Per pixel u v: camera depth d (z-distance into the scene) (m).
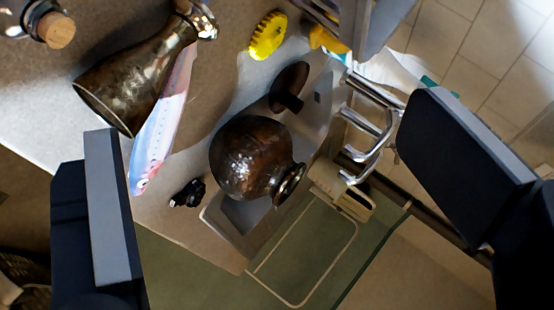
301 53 0.721
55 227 0.067
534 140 0.858
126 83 0.322
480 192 0.090
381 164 1.525
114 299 0.054
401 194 1.592
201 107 0.553
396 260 2.067
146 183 0.474
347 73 0.999
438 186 0.103
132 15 0.352
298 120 1.291
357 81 0.995
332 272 2.077
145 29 0.376
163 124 0.444
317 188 1.446
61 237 0.066
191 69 0.480
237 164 0.582
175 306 2.083
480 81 0.825
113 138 0.079
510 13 0.640
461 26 0.743
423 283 2.017
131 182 0.468
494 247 0.090
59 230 0.067
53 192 0.073
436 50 0.846
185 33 0.361
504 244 0.087
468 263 1.750
